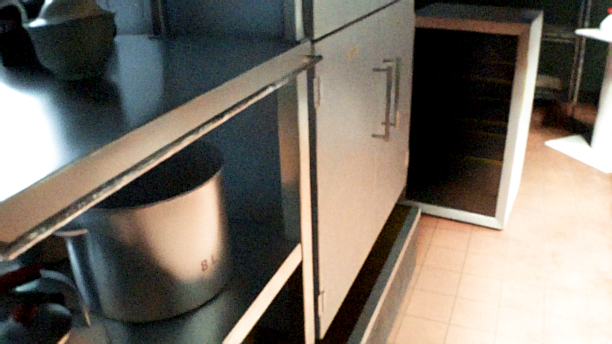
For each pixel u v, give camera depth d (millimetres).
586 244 2046
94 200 373
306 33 835
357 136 1141
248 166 988
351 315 1337
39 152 409
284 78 652
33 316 518
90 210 637
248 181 1003
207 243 728
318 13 831
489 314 1700
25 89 599
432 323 1676
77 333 543
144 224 655
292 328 1007
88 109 509
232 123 961
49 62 598
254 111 932
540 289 1803
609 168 2666
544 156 2861
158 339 692
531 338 1584
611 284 1801
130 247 664
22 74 676
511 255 2004
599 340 1551
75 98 549
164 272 693
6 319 539
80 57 598
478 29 1877
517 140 1990
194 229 700
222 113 529
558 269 1904
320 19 843
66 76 617
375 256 1576
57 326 529
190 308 737
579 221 2212
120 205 640
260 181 992
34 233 326
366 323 1304
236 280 810
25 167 382
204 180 698
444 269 1941
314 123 898
